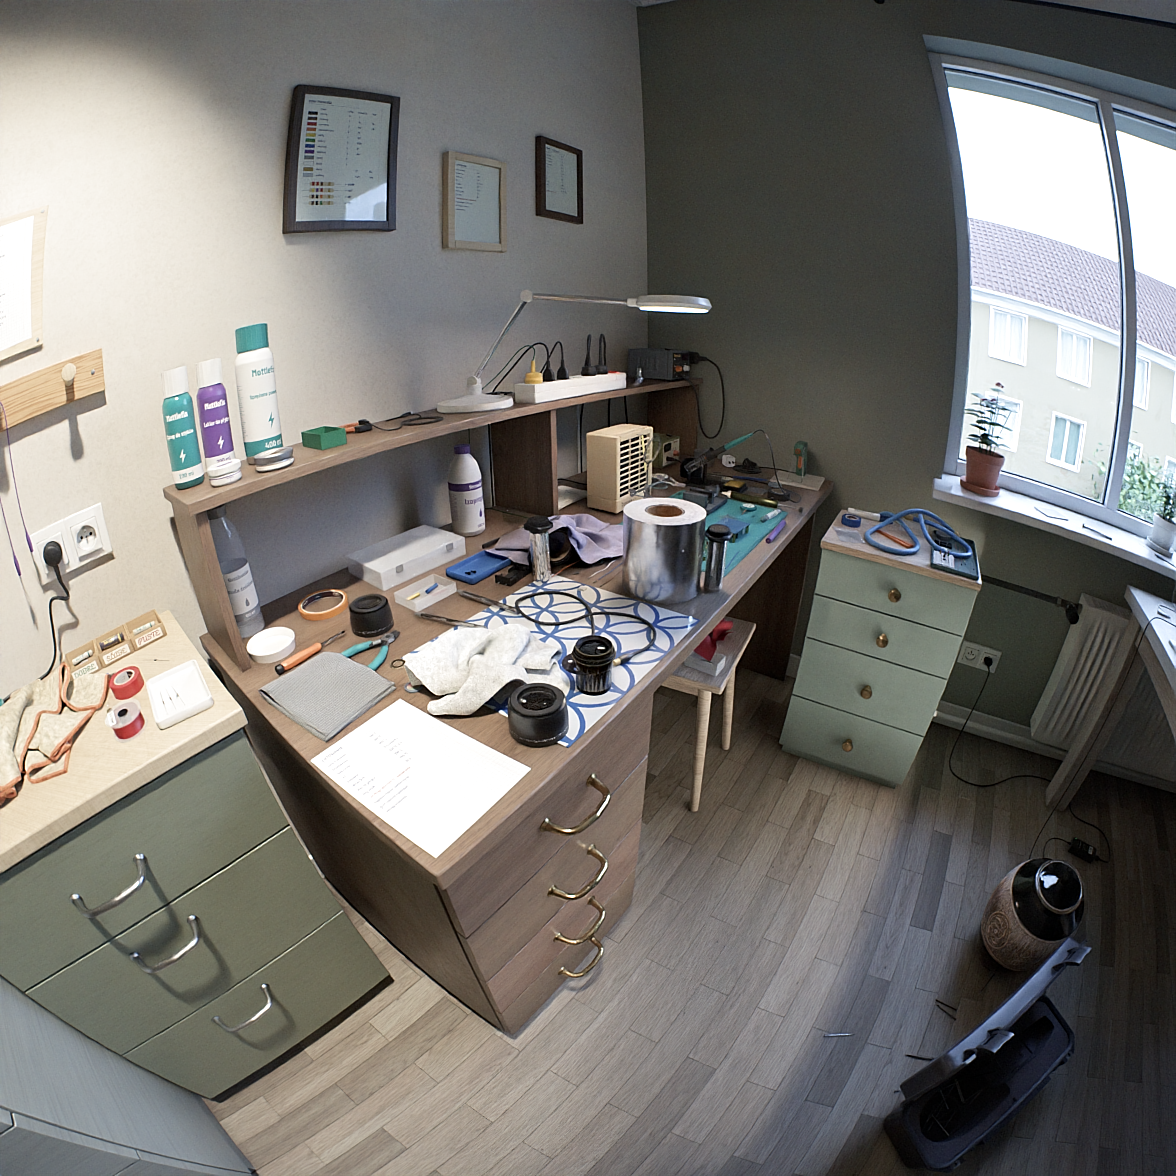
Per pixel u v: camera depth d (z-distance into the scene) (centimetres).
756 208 135.0
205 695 54.2
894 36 73.1
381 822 47.7
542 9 86.7
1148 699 92.0
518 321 126.8
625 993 89.9
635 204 150.4
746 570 98.3
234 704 53.7
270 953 60.1
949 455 140.7
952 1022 64.5
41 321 40.2
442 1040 77.6
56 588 54.9
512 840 56.2
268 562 90.5
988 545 131.8
